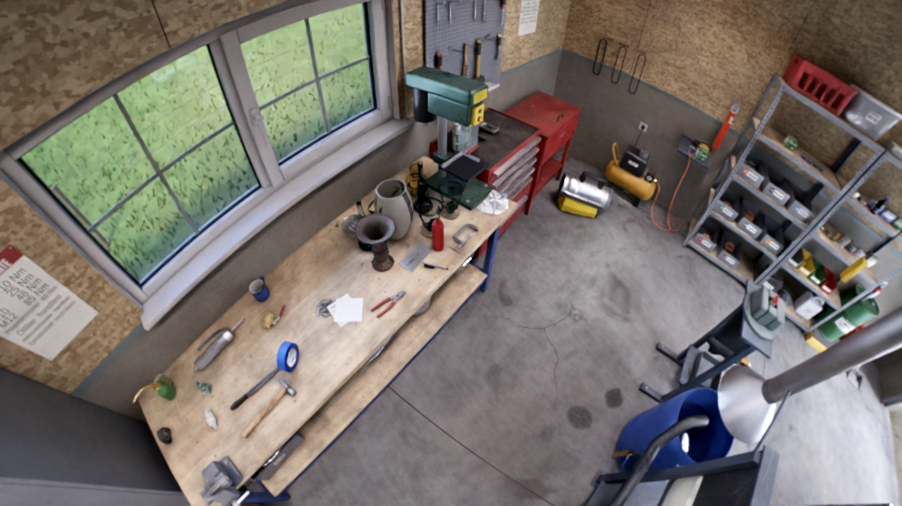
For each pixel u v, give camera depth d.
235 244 1.203
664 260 2.791
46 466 0.453
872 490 1.194
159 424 1.010
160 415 1.035
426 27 1.437
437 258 1.618
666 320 2.408
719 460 0.780
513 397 2.075
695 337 2.300
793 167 1.912
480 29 1.757
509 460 1.818
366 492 1.665
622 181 3.121
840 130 1.430
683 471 0.941
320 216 1.664
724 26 1.687
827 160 1.630
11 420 0.430
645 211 3.185
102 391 0.874
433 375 2.163
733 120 2.134
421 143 2.028
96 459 0.656
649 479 1.156
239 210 1.265
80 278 0.690
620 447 1.750
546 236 2.917
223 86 0.916
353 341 1.349
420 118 1.652
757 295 1.266
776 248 2.135
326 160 1.522
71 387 0.736
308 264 1.578
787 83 1.435
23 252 0.494
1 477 0.319
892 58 0.912
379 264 1.544
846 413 1.656
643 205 3.241
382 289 1.507
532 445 1.874
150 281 1.012
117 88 0.593
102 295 0.787
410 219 1.565
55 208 0.568
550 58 2.781
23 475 0.373
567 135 2.769
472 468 1.789
